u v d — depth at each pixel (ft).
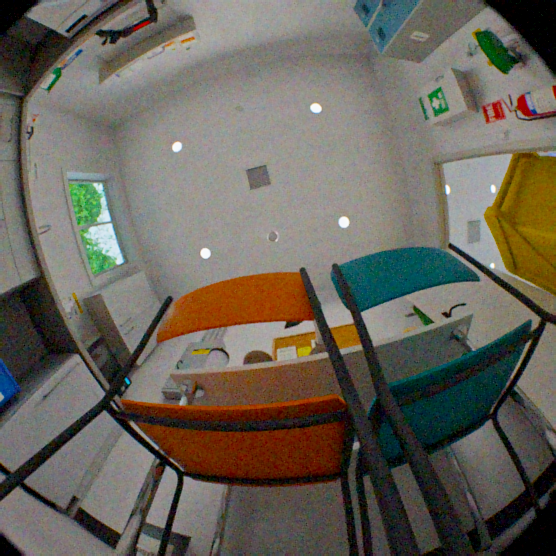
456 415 0.797
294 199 7.055
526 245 1.798
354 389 0.704
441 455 1.575
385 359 1.772
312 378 1.906
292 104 5.715
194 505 1.858
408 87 3.643
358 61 4.550
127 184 7.176
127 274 7.170
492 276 0.932
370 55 4.168
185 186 7.140
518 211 1.898
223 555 1.088
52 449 0.435
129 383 4.508
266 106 5.823
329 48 4.220
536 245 1.539
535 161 1.285
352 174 6.495
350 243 7.427
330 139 6.104
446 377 0.700
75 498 1.411
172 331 1.491
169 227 7.767
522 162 1.684
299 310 1.359
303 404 0.803
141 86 4.477
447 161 3.877
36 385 1.904
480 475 0.915
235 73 5.295
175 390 4.170
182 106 5.904
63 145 3.848
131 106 5.374
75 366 2.641
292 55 4.717
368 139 5.903
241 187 7.044
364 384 1.907
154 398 4.372
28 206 2.011
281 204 7.161
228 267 8.182
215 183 7.045
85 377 2.867
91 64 2.313
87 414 0.740
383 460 0.367
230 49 3.996
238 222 7.520
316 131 6.045
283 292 1.553
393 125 5.502
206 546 1.210
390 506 0.227
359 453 0.992
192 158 6.726
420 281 1.205
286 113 5.879
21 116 1.276
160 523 1.484
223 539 1.331
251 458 0.992
